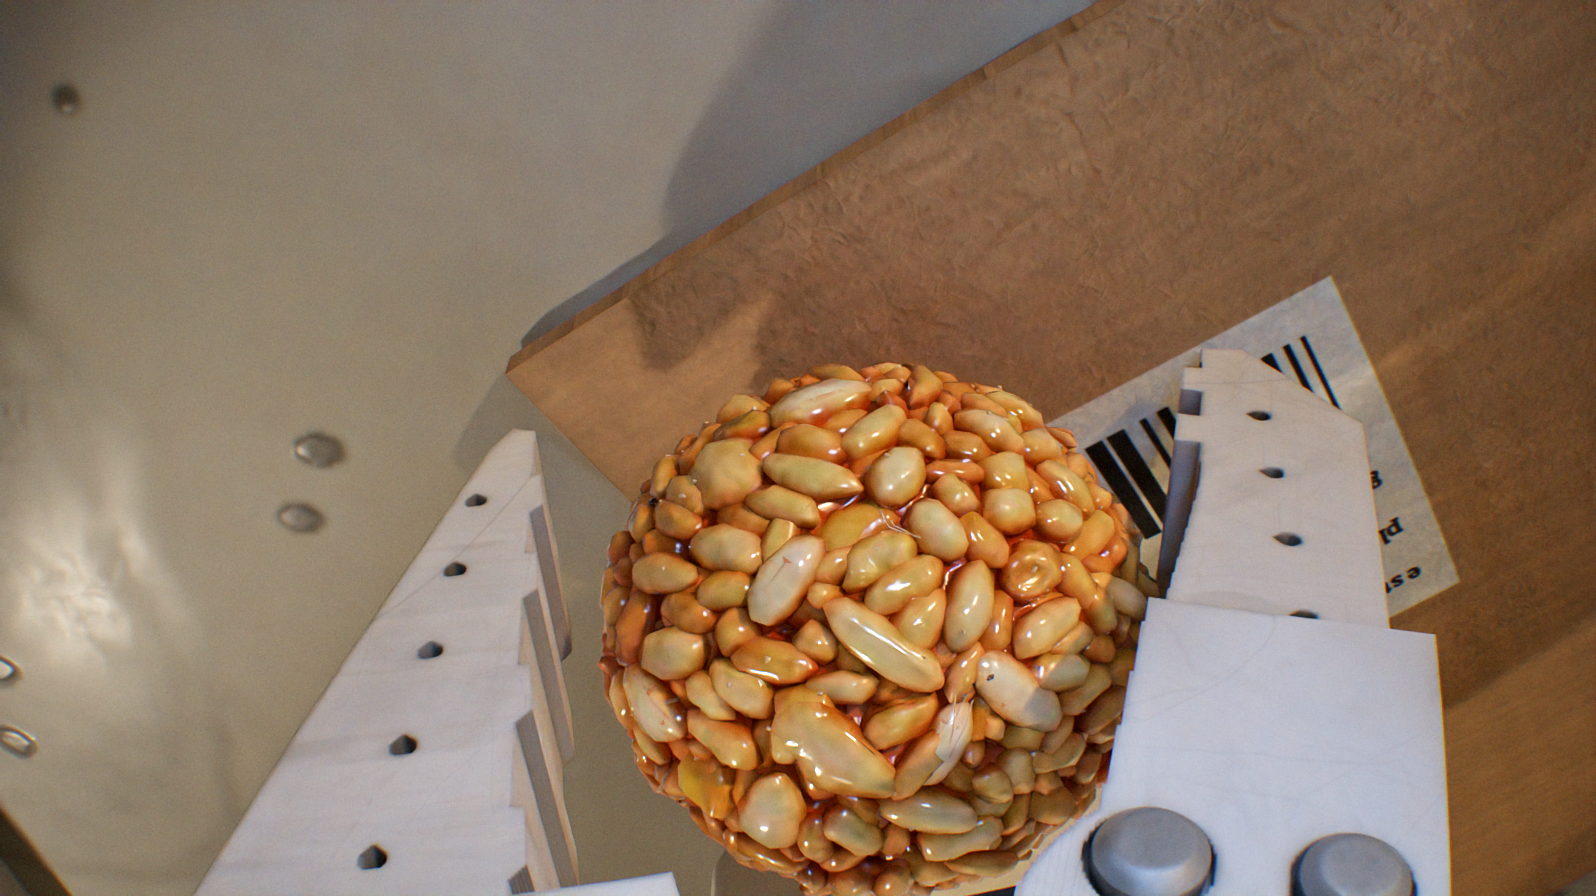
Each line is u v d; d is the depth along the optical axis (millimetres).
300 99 115
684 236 125
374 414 138
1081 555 104
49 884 200
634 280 126
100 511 146
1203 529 97
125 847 191
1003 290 124
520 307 130
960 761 99
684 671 102
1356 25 106
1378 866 56
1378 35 107
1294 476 103
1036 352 128
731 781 104
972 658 97
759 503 101
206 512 146
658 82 115
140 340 131
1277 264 122
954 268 123
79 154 117
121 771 178
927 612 96
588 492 145
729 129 118
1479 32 105
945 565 99
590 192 122
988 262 122
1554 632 155
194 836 187
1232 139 114
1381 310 125
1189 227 120
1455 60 107
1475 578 148
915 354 129
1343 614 87
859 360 129
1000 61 112
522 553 102
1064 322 126
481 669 90
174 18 109
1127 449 136
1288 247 121
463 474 143
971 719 98
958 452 102
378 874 74
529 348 131
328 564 151
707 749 104
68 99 113
